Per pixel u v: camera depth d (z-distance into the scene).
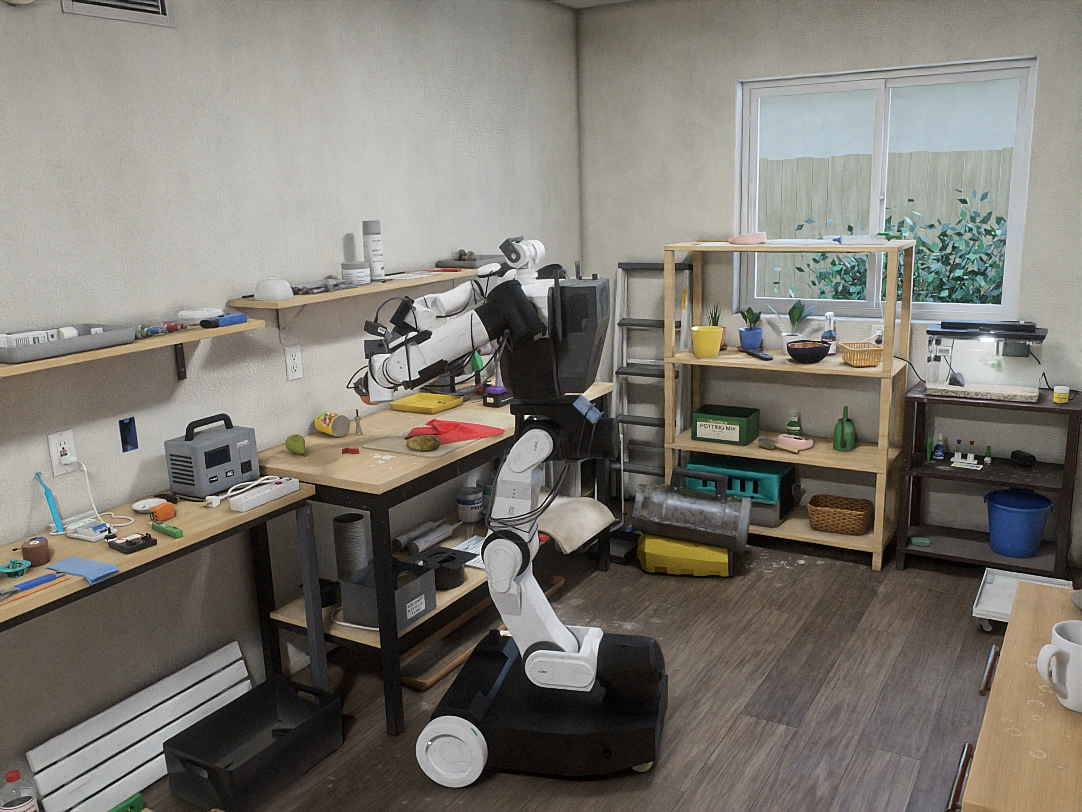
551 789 2.663
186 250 2.803
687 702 3.079
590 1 4.415
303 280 3.218
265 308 3.085
